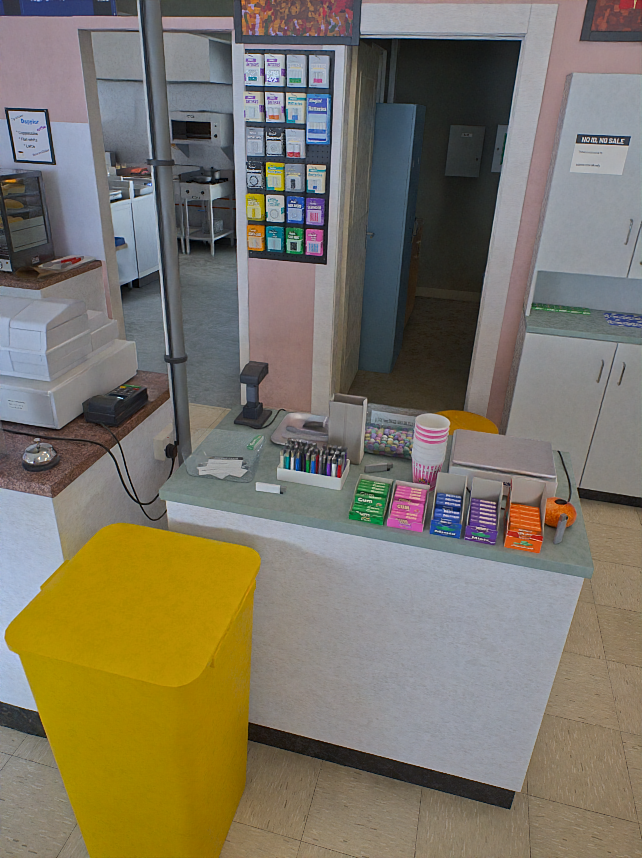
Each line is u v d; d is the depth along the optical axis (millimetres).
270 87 3029
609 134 2551
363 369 4667
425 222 6278
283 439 1776
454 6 2703
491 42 5475
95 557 1404
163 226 1532
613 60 2658
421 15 2747
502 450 1591
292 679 1725
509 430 3071
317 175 3102
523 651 1476
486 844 1664
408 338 5366
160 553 1424
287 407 3820
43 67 3285
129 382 1931
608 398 2878
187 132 8124
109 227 3680
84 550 1434
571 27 2644
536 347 2859
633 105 2488
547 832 1698
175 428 1956
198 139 8110
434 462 1501
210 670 1237
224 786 1529
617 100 2494
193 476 1586
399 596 1498
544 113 2806
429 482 1534
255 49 2972
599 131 2555
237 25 2937
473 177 5985
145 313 5746
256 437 1759
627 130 2529
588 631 2369
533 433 3046
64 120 3382
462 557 1402
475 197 6059
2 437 1591
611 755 1910
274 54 2961
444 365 4820
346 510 1475
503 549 1362
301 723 1799
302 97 2954
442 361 4896
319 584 1546
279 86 3017
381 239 4213
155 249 6690
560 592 1377
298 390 3749
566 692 2114
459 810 1743
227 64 7181
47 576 1566
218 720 1364
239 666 1460
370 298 4413
